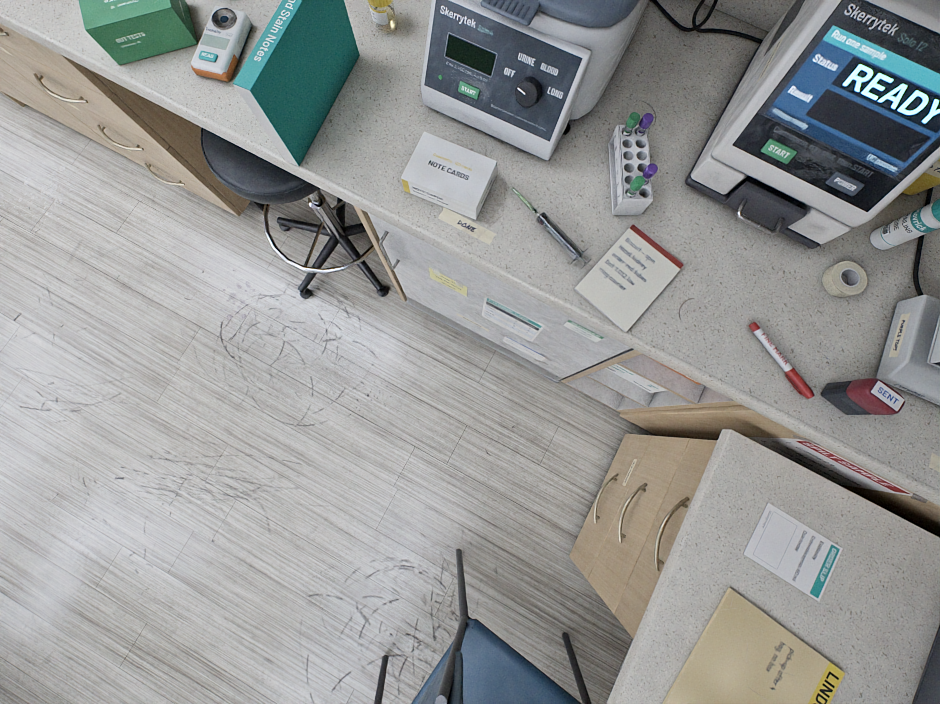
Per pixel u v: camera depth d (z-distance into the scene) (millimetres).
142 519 1491
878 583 778
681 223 712
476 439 1543
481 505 1504
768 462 815
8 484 1510
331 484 1514
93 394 1566
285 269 1653
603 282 686
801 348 676
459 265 870
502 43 605
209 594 1450
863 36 500
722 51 770
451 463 1528
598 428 1552
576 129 742
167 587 1453
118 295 1632
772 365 671
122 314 1619
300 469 1523
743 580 778
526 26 584
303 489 1511
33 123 1758
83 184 1712
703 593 774
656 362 969
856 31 500
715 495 804
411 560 1471
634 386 1219
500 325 1148
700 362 671
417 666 1414
